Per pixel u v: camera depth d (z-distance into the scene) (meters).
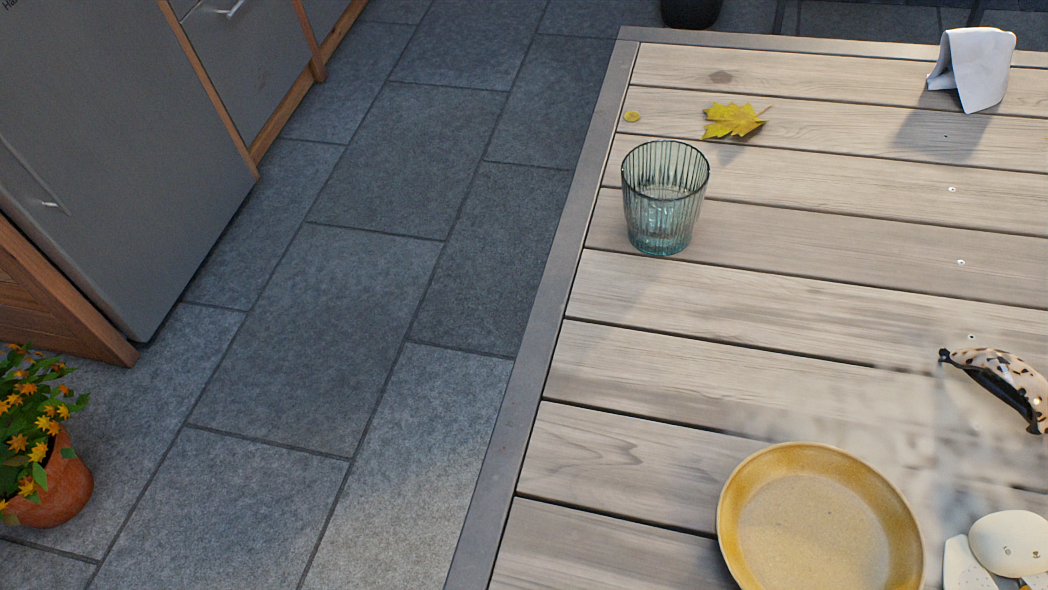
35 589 1.338
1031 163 0.758
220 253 1.814
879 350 0.641
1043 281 0.669
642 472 0.592
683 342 0.664
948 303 0.664
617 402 0.633
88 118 1.365
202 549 1.355
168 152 1.576
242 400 1.545
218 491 1.423
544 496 0.587
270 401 1.538
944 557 0.529
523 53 2.210
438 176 1.913
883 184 0.759
